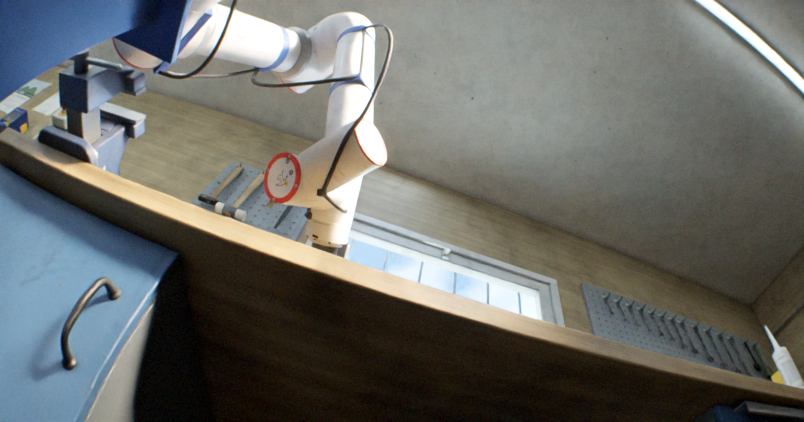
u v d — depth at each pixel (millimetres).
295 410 682
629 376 584
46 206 372
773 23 1497
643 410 651
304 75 790
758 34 1549
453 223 1946
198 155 1570
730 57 1648
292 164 573
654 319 1953
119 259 396
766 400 661
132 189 424
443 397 623
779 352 940
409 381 598
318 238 687
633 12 1578
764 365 2041
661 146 1977
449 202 2073
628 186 2132
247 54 617
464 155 2056
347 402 648
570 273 2020
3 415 174
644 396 622
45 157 369
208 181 1483
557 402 628
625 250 2398
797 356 2132
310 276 473
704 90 1771
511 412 648
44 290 302
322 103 1887
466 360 561
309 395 643
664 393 618
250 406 691
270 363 592
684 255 2410
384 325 521
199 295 505
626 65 1735
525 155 2046
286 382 623
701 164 2023
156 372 435
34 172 371
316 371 596
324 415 684
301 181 574
